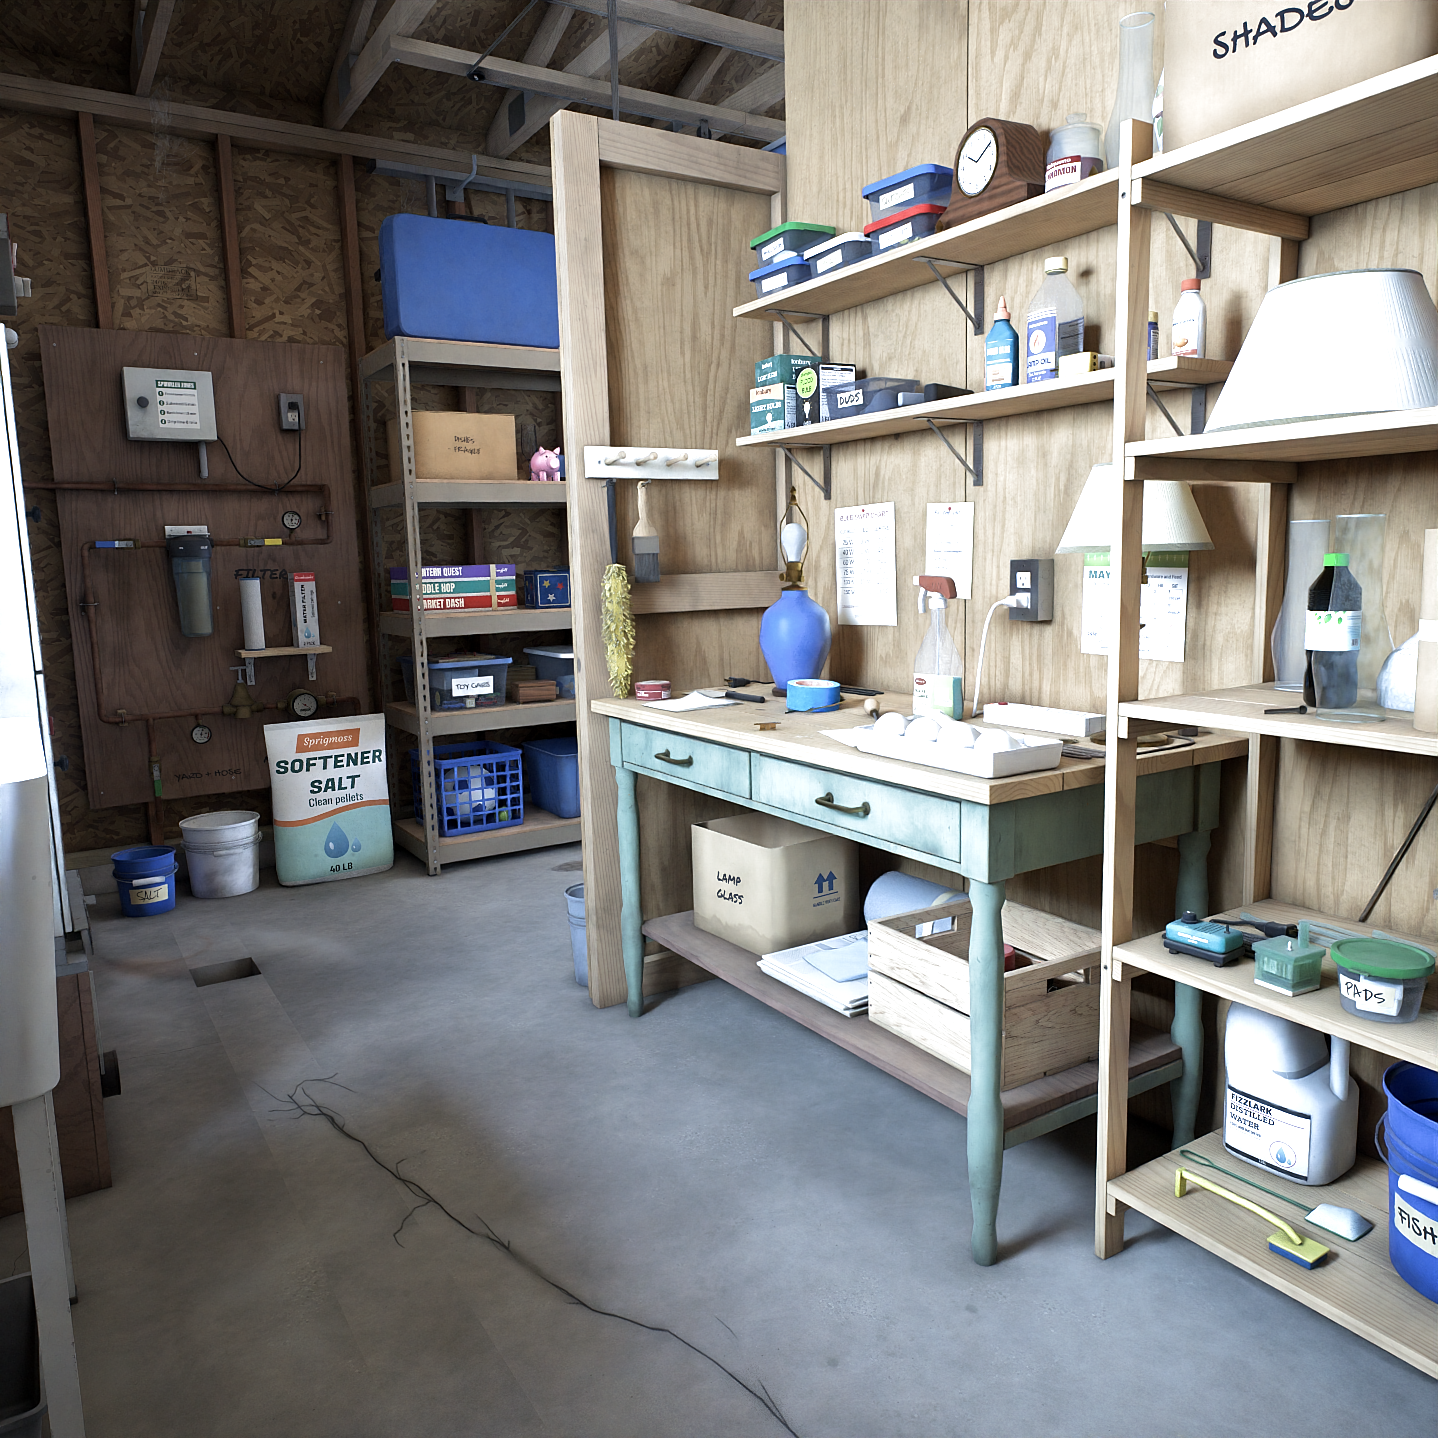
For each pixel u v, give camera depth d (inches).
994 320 80.27
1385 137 53.26
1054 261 77.30
